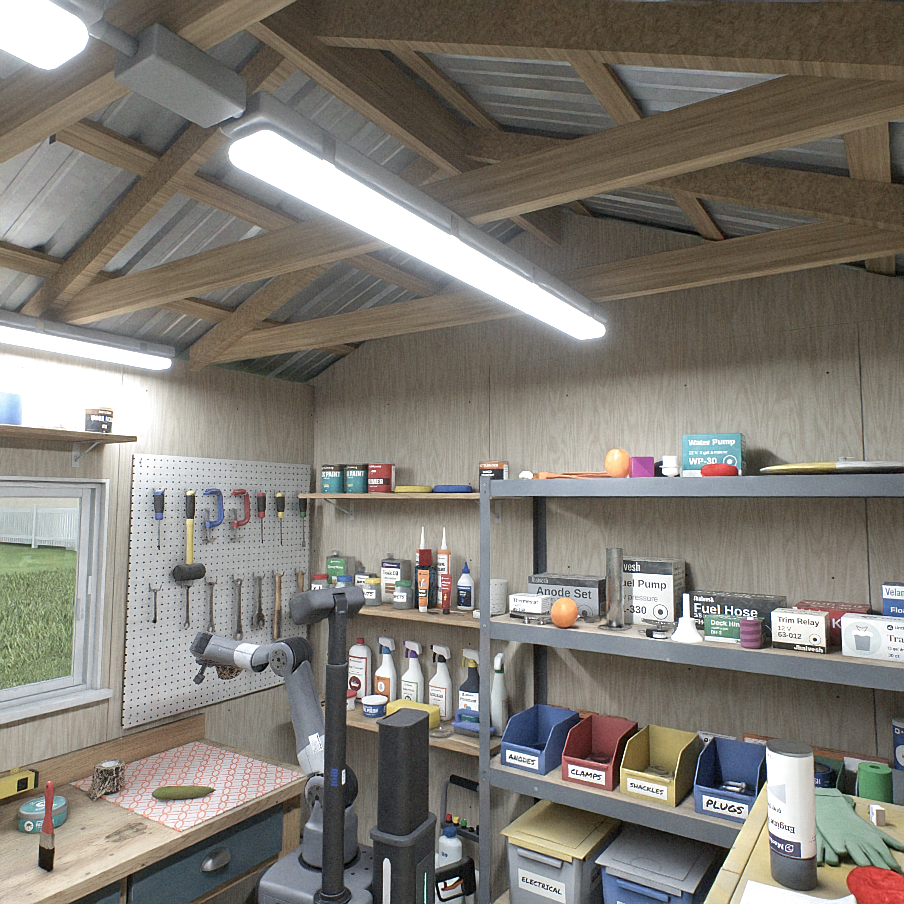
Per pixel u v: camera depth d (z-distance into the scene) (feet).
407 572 8.930
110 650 7.543
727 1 3.259
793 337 6.776
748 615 6.294
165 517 8.069
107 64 2.766
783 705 6.596
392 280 8.630
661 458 7.403
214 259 5.453
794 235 4.962
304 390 10.138
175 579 8.017
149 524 7.895
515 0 3.915
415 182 6.757
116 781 6.798
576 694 7.738
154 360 7.428
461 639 8.611
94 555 7.520
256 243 5.189
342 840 5.372
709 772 6.310
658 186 5.411
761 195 4.983
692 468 6.529
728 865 3.659
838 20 2.991
